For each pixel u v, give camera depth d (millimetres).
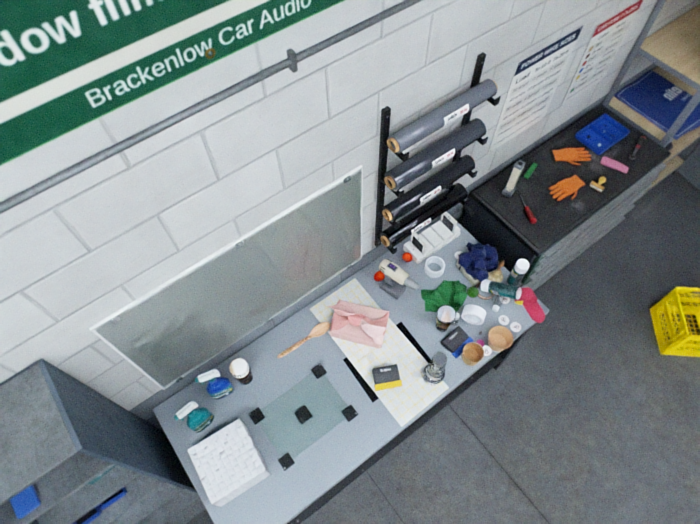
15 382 1523
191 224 1562
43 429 1451
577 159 2838
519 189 2758
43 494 1584
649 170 2813
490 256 2570
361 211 2162
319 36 1341
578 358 3277
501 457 2986
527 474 2936
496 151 2636
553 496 2873
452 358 2372
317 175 1792
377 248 2578
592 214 2682
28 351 1511
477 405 3143
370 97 1662
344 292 2558
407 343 2414
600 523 2797
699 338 3005
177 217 1500
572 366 3251
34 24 900
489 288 2477
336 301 2534
